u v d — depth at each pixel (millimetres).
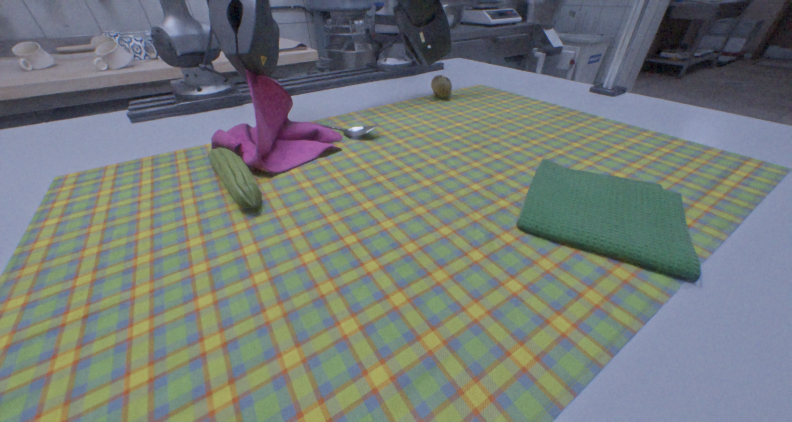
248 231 330
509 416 184
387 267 284
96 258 301
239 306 252
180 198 386
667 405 188
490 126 567
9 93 877
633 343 220
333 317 241
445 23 607
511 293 257
